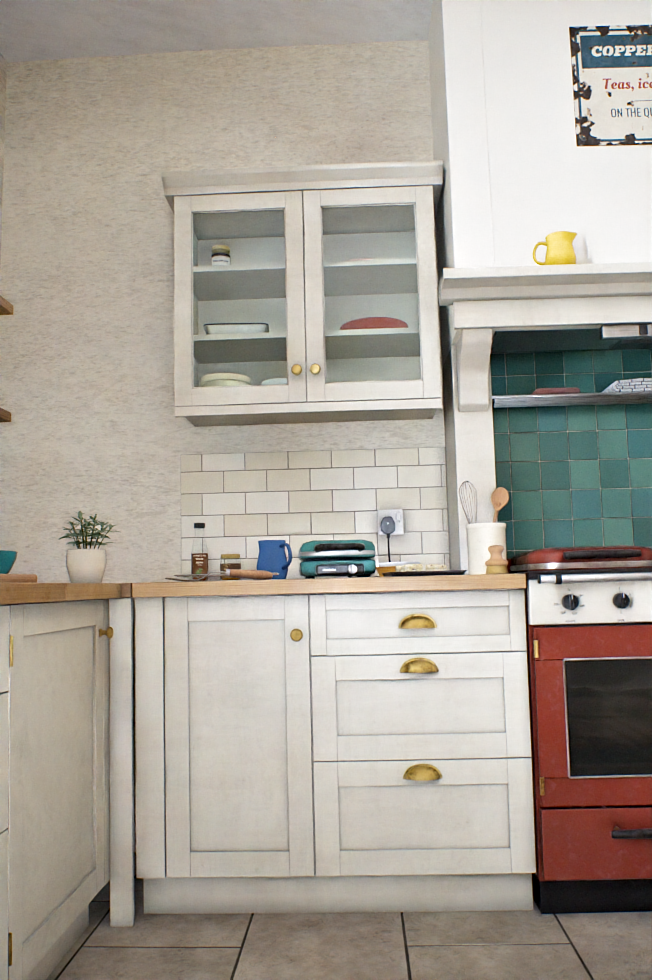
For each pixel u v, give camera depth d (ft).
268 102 9.964
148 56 10.091
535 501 9.310
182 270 8.653
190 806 7.244
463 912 7.240
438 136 9.147
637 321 7.917
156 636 7.384
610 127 8.176
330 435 9.511
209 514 9.443
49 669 5.992
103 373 9.695
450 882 7.290
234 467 9.488
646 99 8.192
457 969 6.157
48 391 9.700
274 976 6.127
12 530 9.546
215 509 9.445
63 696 6.257
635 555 7.340
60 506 9.552
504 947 6.511
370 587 7.245
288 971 6.203
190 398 8.508
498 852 7.075
